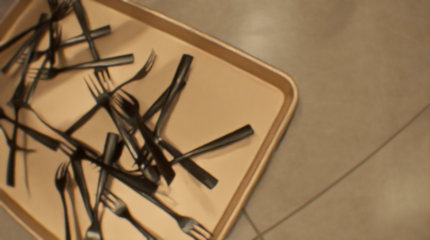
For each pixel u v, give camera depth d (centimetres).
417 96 41.9
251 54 43.6
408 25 45.2
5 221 37.5
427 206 37.7
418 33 44.8
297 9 45.6
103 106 39.8
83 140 40.2
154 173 37.9
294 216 37.9
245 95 41.9
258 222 37.8
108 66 42.8
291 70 43.0
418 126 40.7
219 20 45.1
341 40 44.2
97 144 40.0
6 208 34.9
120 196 38.2
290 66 43.1
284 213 38.1
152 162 39.4
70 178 38.7
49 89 42.2
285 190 38.8
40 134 40.0
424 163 39.3
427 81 42.6
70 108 41.4
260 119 41.0
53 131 40.5
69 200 37.9
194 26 44.9
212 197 38.3
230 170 39.2
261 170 36.8
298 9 45.6
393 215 37.6
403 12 45.9
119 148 39.7
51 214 37.3
